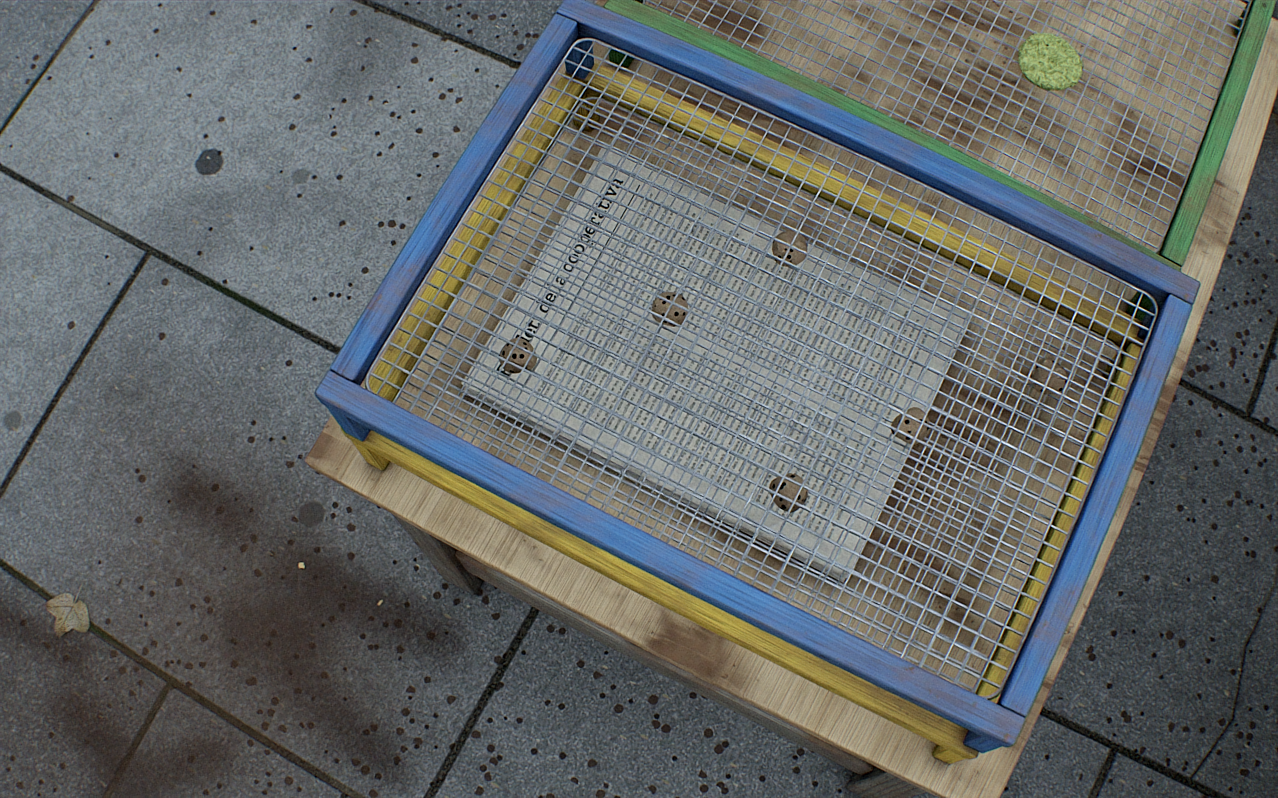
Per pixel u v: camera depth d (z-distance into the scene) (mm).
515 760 1361
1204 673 1358
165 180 1589
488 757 1362
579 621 1235
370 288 1532
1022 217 856
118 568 1437
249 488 1462
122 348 1520
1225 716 1342
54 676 1399
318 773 1363
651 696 1378
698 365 985
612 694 1380
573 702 1378
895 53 1081
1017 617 853
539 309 1002
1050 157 1047
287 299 1532
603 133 1064
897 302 941
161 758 1367
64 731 1378
